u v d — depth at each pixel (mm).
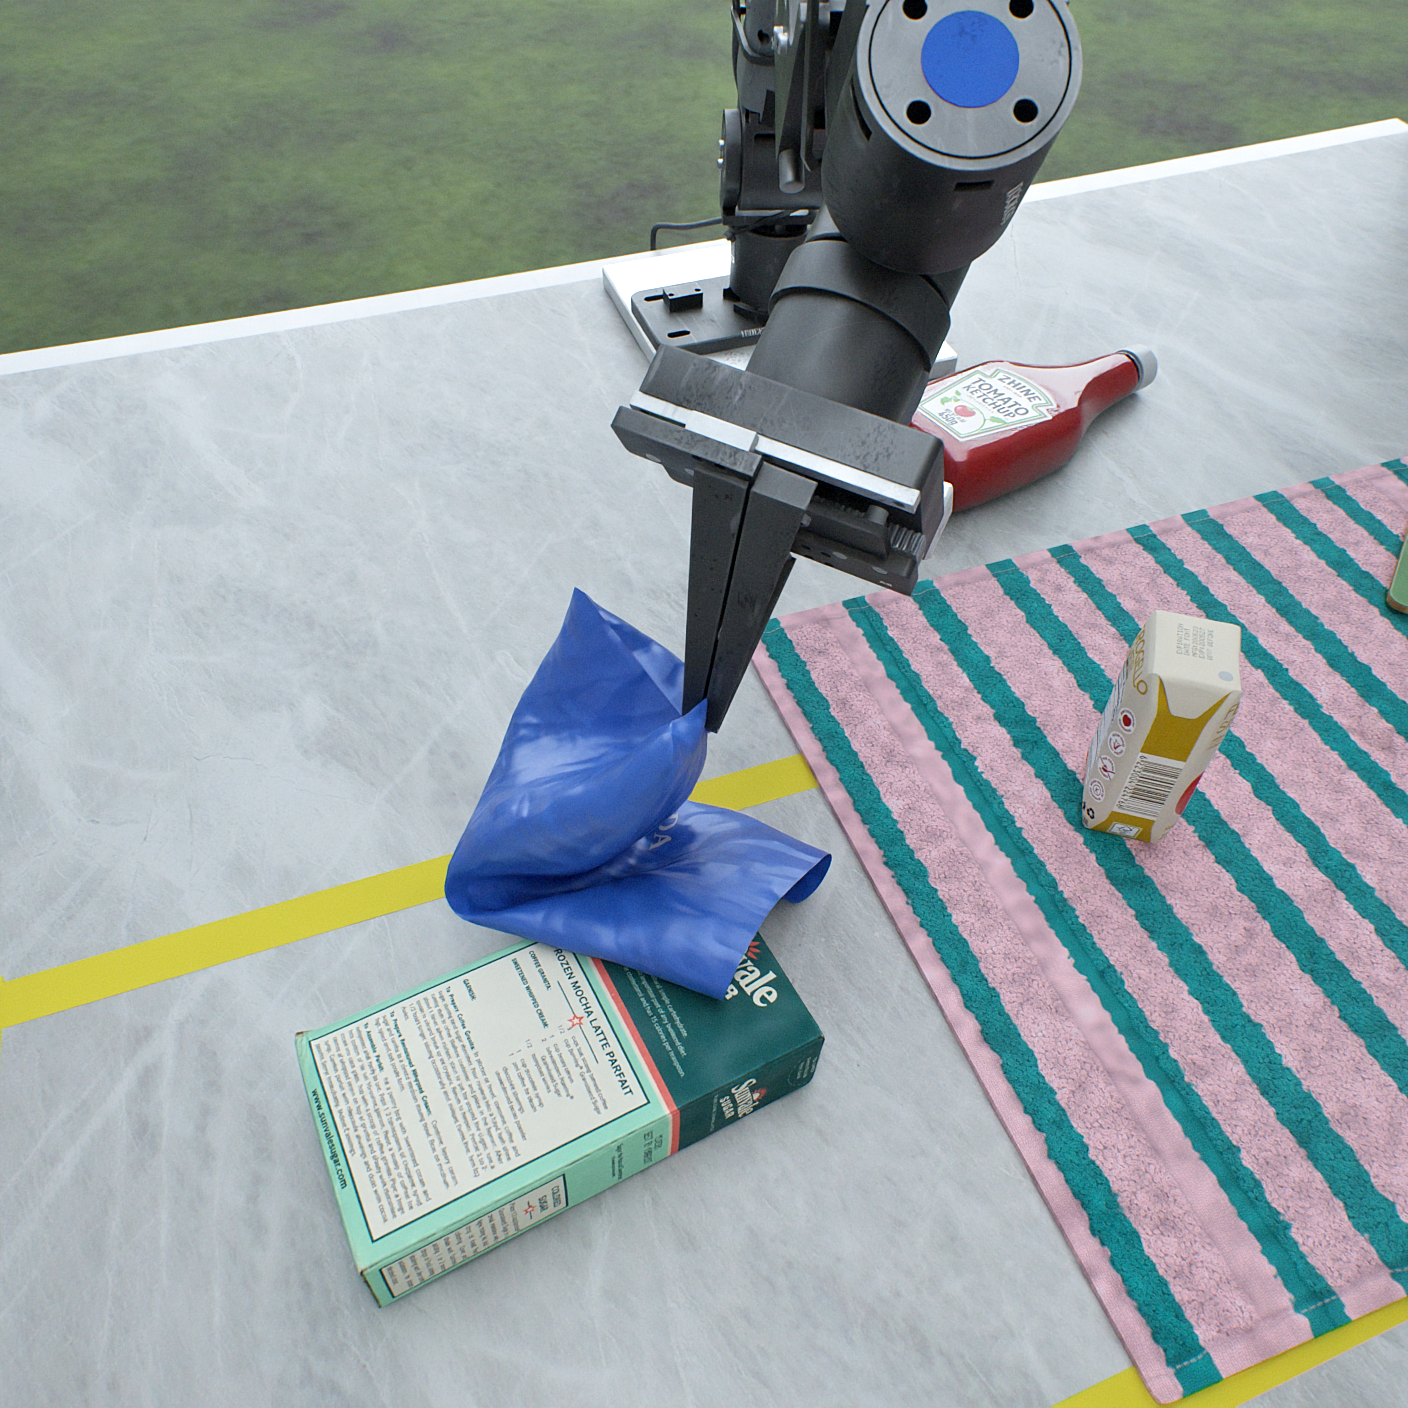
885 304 372
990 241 357
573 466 713
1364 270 880
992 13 310
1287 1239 417
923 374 473
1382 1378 392
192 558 652
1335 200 954
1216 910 505
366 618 623
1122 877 516
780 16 406
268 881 513
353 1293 404
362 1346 393
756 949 449
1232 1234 418
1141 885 513
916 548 391
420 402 755
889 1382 388
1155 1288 405
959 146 307
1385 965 489
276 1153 435
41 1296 403
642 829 412
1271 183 974
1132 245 904
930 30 309
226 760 557
